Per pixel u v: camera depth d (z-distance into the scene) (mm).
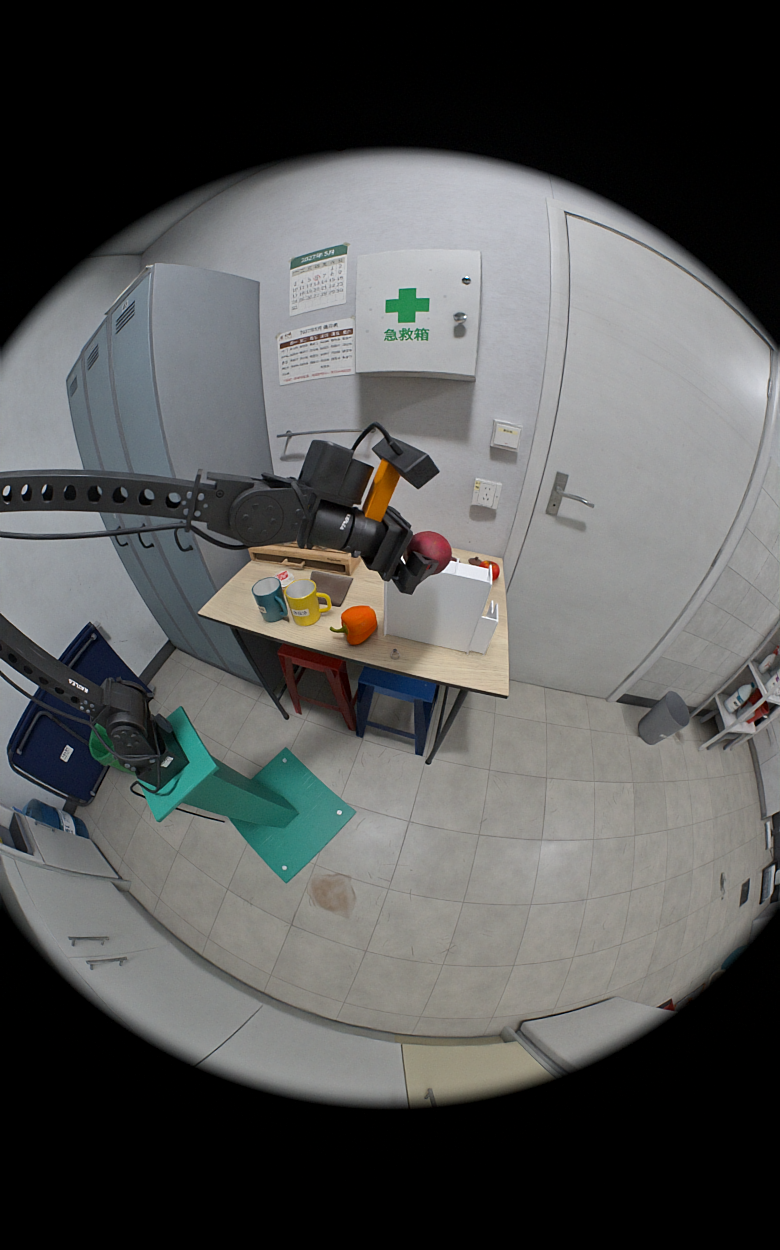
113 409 342
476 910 613
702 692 927
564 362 398
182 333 264
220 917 500
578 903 536
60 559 570
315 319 453
